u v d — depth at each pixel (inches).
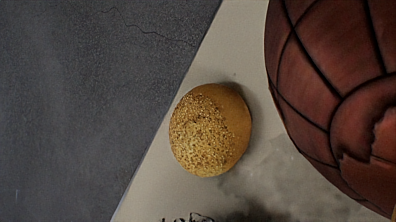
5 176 78.39
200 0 51.13
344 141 4.17
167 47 54.16
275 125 12.08
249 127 12.12
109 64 61.48
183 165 12.84
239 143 11.98
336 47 3.86
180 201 14.17
